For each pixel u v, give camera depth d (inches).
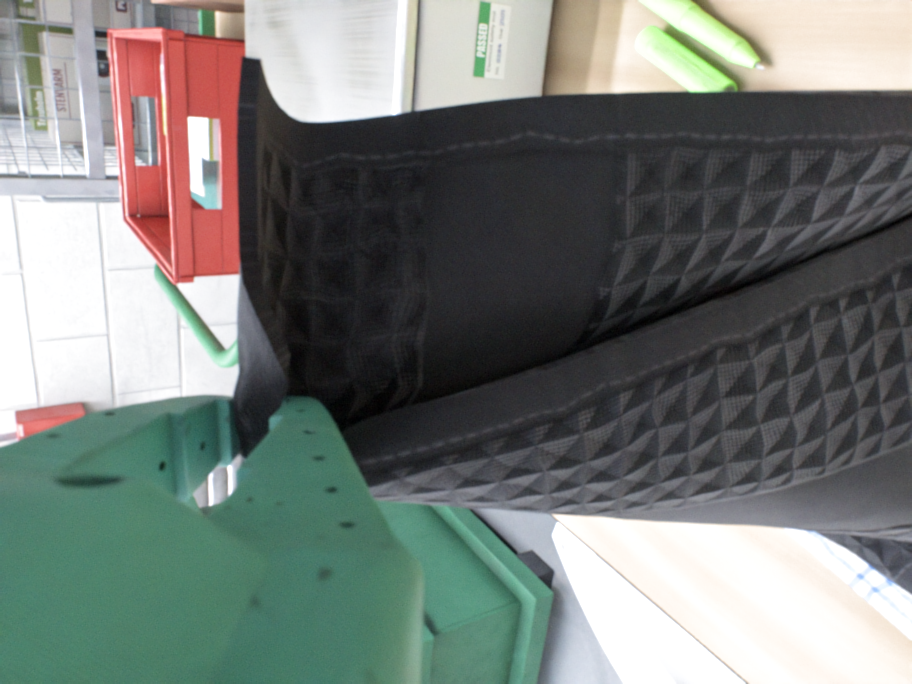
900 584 9.61
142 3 48.82
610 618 46.52
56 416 91.09
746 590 13.13
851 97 4.85
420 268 4.93
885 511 6.93
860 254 5.88
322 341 4.92
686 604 14.39
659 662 46.37
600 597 46.72
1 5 76.27
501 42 14.96
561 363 4.98
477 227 4.93
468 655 72.01
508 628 73.86
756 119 4.86
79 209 87.07
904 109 4.96
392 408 5.25
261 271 4.48
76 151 62.43
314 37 16.77
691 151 4.92
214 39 34.70
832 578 11.68
